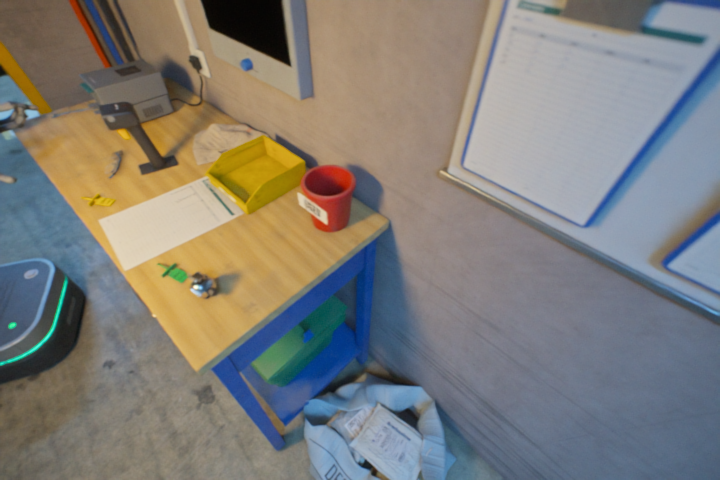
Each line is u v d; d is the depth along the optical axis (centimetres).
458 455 135.2
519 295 73.5
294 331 118.3
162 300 73.9
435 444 121.4
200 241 85.0
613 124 42.3
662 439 68.2
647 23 35.7
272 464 132.5
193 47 112.2
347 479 122.1
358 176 90.6
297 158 97.1
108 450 135.4
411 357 129.5
